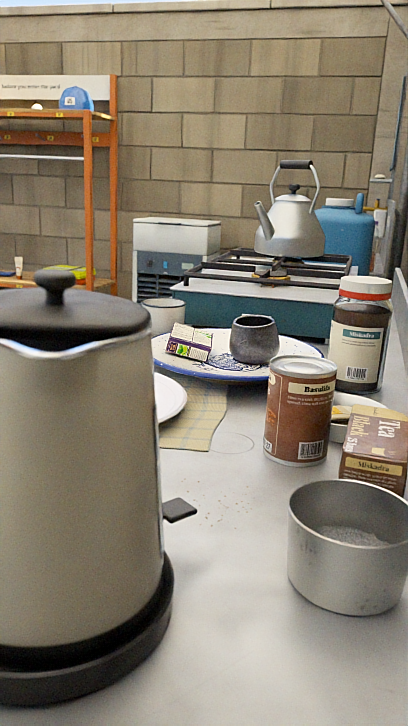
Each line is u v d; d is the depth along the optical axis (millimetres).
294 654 393
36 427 313
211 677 372
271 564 485
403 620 429
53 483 322
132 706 349
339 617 429
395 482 532
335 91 3343
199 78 3515
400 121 2730
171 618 420
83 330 326
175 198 3752
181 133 3633
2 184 4037
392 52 3216
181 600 439
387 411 646
